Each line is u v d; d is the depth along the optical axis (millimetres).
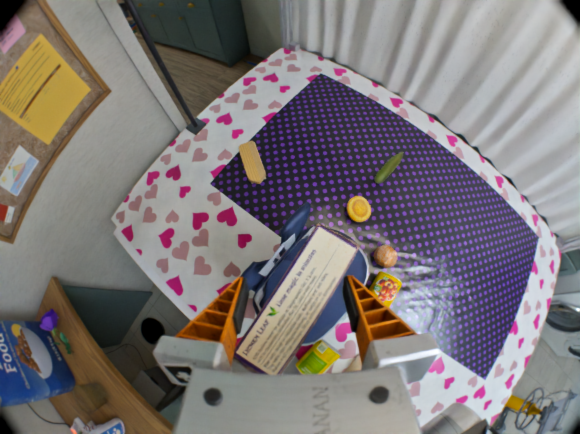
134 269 1233
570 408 831
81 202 688
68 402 497
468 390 547
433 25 490
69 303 639
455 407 249
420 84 743
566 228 598
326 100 839
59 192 570
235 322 107
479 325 608
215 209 735
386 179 748
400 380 61
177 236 715
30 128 351
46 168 468
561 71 262
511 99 496
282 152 780
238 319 109
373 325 96
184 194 752
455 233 694
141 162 878
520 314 601
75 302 819
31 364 373
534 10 193
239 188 750
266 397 59
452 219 707
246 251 699
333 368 604
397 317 99
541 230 682
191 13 1480
